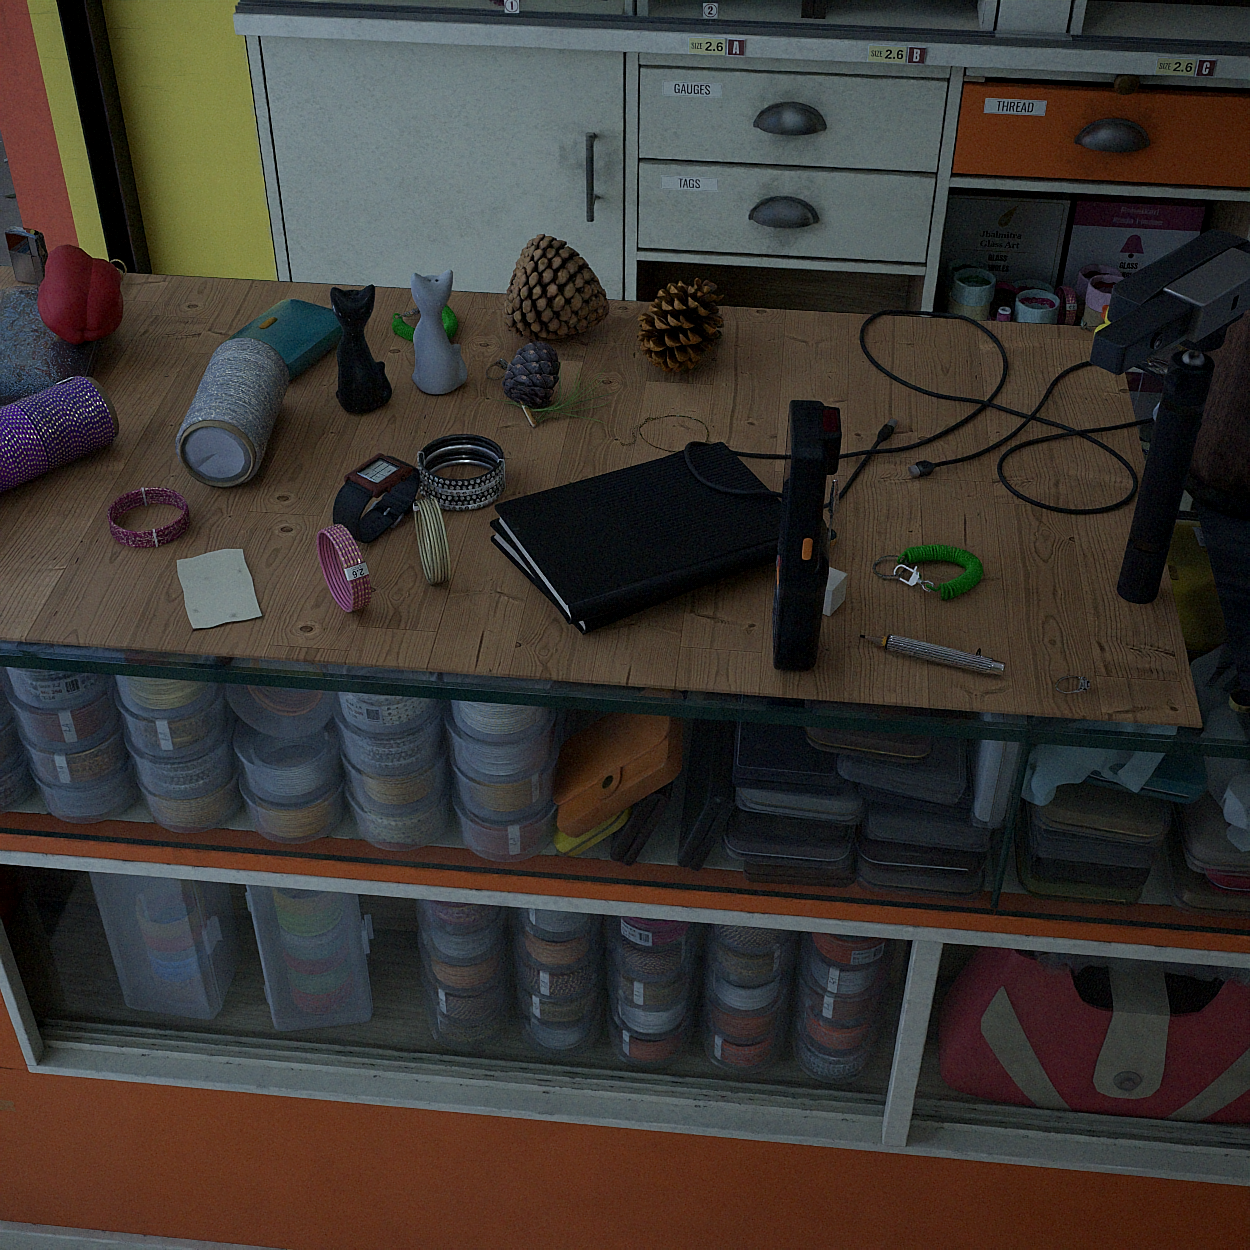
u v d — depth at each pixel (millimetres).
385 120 2566
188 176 2658
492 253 2685
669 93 2494
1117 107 2438
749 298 3040
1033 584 1351
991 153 2500
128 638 1297
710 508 1365
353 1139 1734
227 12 2489
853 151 2520
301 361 1573
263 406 1448
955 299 2704
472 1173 1750
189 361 1602
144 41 2529
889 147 2510
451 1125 1701
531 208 2630
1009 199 2774
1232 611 1329
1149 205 2756
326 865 1414
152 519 1412
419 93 2534
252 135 2605
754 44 2395
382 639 1297
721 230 2620
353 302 1479
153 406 1543
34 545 1385
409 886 1418
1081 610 1326
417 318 1665
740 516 1357
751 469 1470
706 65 2463
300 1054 1709
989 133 2481
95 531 1399
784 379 1582
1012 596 1339
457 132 2566
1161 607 1329
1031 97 2442
